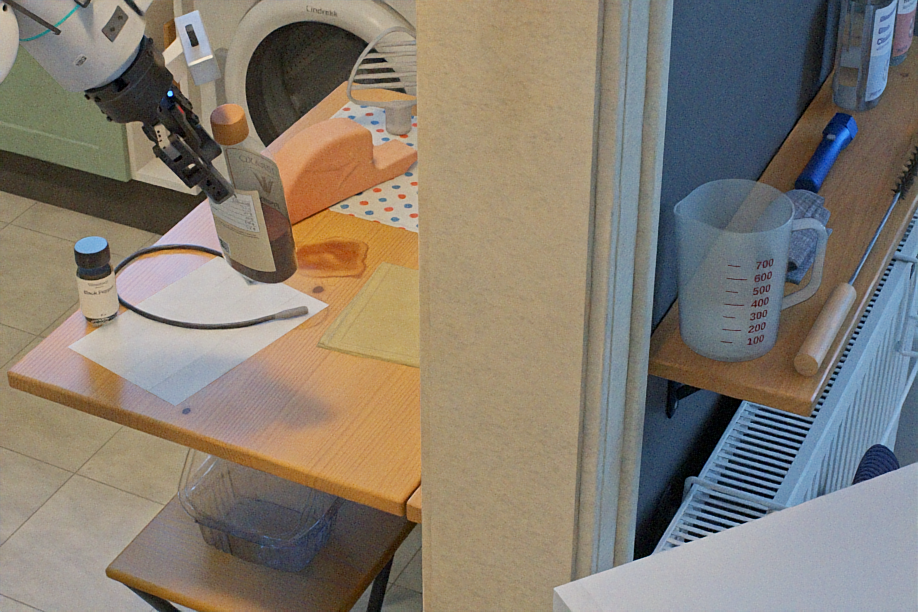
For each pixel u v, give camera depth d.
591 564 1.645
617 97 1.385
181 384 2.006
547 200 1.449
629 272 1.522
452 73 1.428
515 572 1.677
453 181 1.481
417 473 1.880
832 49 2.140
